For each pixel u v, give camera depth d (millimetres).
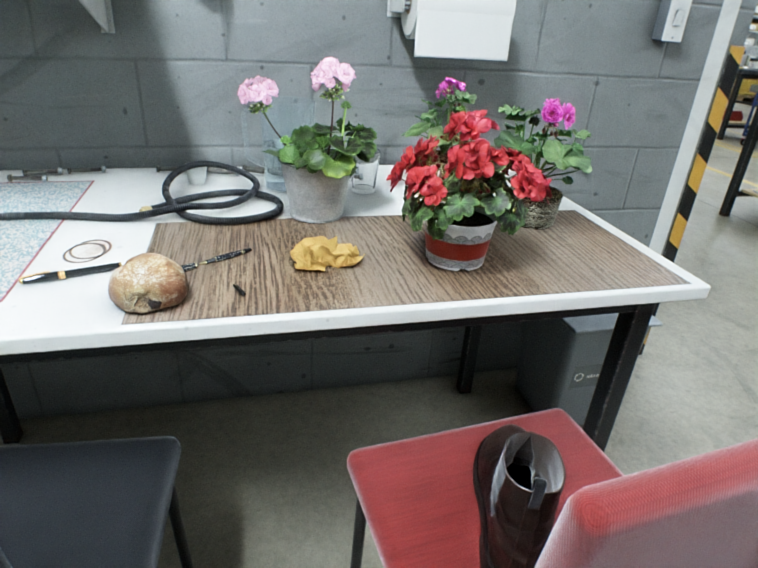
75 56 1150
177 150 1293
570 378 1523
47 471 801
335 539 1251
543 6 1336
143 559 687
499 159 748
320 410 1650
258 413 1621
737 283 2652
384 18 1263
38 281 747
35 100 1171
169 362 1564
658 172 1656
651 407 1748
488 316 787
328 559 1204
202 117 1272
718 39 1490
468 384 1748
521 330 1828
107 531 717
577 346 1461
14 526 713
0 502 745
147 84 1210
